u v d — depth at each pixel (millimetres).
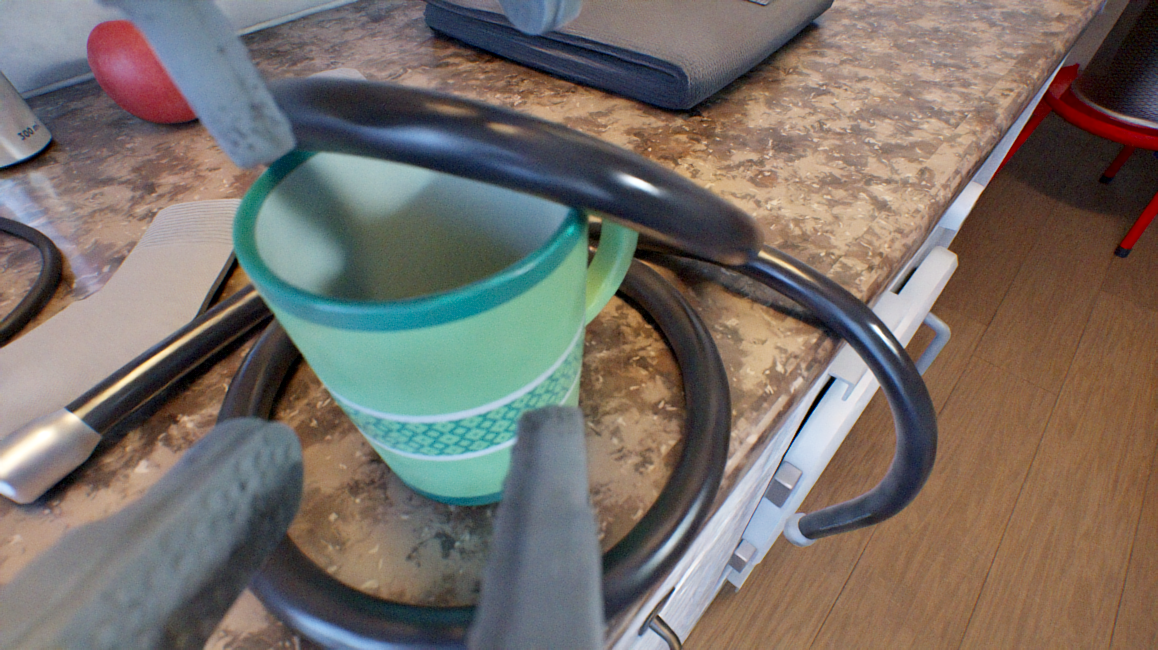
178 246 278
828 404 560
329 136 120
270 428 100
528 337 133
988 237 1699
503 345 129
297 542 187
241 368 219
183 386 234
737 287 268
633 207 124
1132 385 1310
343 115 116
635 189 121
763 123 380
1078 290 1533
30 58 427
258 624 170
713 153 354
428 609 159
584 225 136
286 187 149
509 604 59
